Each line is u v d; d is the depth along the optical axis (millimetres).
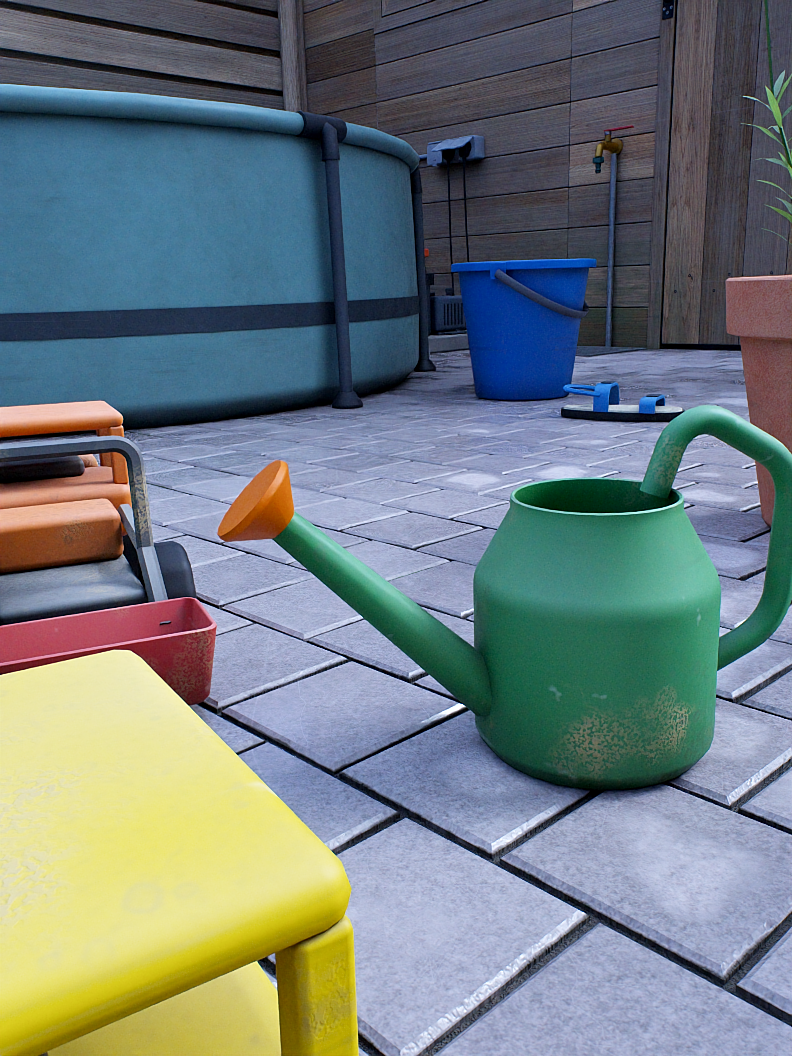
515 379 1797
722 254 2753
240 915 133
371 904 358
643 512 415
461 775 448
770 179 2619
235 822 151
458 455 1268
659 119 2816
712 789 431
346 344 1766
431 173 3488
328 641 621
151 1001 127
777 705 512
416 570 774
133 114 1461
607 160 2965
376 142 1841
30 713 193
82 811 156
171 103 1486
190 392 1595
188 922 130
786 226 2611
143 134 1488
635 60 2841
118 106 1444
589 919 352
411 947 335
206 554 833
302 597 709
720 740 475
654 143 2845
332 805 425
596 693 414
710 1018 301
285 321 1690
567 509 497
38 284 1455
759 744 470
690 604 414
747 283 788
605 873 372
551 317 1759
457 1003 309
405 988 316
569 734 422
